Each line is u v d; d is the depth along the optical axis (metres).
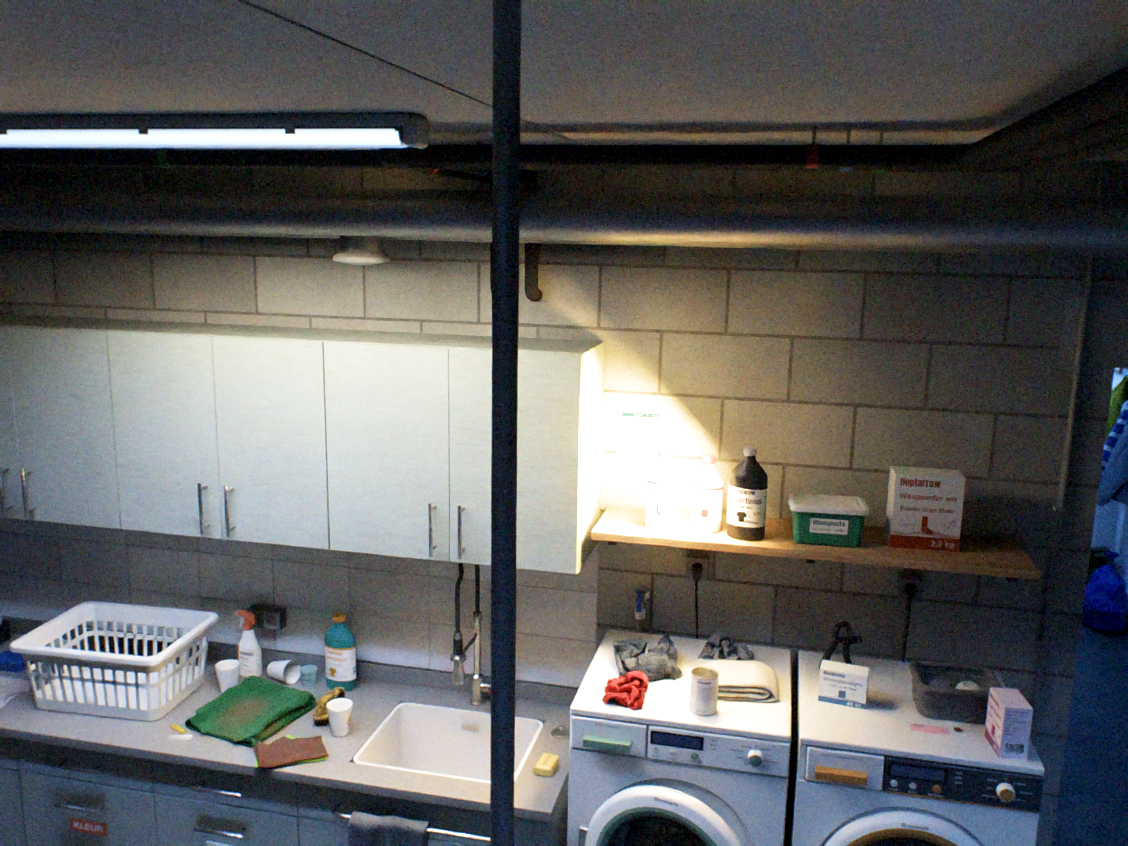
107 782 3.054
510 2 0.713
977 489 2.870
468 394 2.809
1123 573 6.477
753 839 2.596
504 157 0.734
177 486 3.089
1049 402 2.780
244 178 3.207
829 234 2.333
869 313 2.844
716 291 2.932
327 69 1.343
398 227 2.576
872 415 2.897
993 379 2.802
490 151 2.037
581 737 2.649
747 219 2.359
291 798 2.907
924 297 2.802
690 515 3.028
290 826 2.927
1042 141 1.328
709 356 2.973
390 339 2.969
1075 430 2.778
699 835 2.504
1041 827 3.017
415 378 2.837
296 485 2.992
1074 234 2.208
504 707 0.824
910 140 2.173
